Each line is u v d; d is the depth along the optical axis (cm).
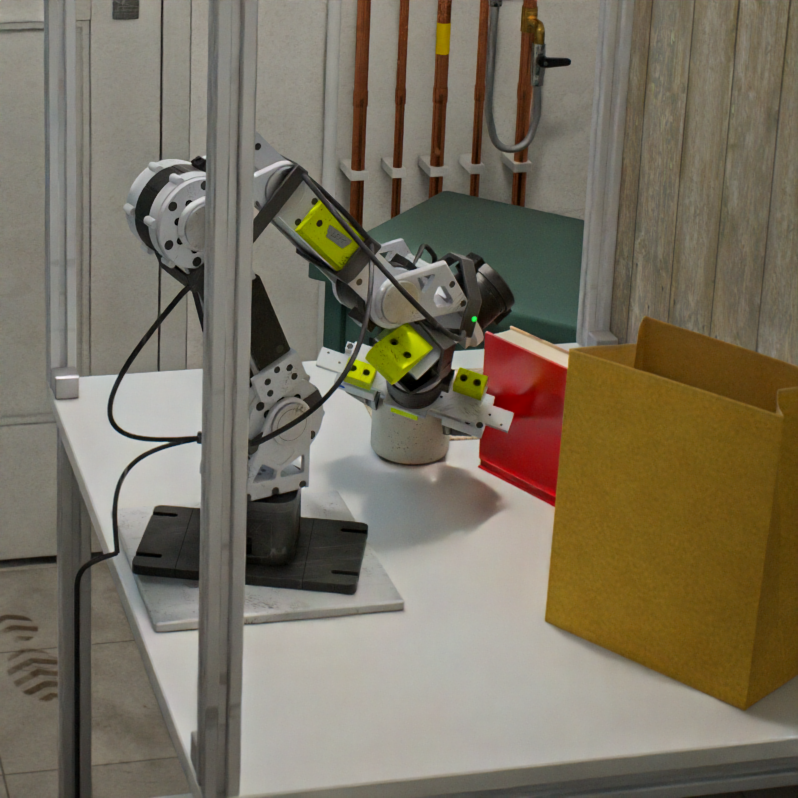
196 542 219.8
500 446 237.6
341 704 196.5
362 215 368.1
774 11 225.0
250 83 164.6
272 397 211.1
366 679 200.4
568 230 336.2
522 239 332.2
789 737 192.9
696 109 244.0
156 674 200.9
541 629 209.2
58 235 253.1
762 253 230.3
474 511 231.5
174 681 199.6
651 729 193.6
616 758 189.7
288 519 214.4
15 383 372.9
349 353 235.6
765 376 202.8
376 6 364.1
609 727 193.8
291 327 378.5
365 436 248.1
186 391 258.7
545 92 374.7
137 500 232.6
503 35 370.1
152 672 202.5
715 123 239.6
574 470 204.9
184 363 376.5
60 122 249.7
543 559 222.0
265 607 210.1
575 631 208.1
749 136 231.8
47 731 334.0
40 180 363.0
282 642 206.2
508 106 374.1
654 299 257.7
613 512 202.7
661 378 197.1
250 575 213.7
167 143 364.0
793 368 200.3
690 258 247.5
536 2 362.7
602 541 204.1
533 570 219.9
